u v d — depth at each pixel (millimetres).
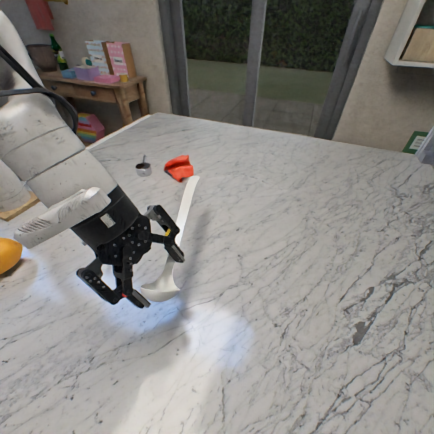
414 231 595
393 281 480
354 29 1195
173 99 1815
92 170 240
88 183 235
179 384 337
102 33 1602
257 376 347
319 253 530
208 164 819
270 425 307
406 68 1221
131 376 342
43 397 321
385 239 570
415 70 1215
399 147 1476
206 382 340
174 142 945
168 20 1487
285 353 372
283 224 599
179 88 1801
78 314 408
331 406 324
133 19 1483
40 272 469
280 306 431
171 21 1518
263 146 943
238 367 355
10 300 423
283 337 390
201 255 515
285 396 330
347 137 1536
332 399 330
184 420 308
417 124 1366
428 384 347
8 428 297
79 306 419
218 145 937
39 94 210
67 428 298
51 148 213
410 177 797
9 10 1707
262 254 523
